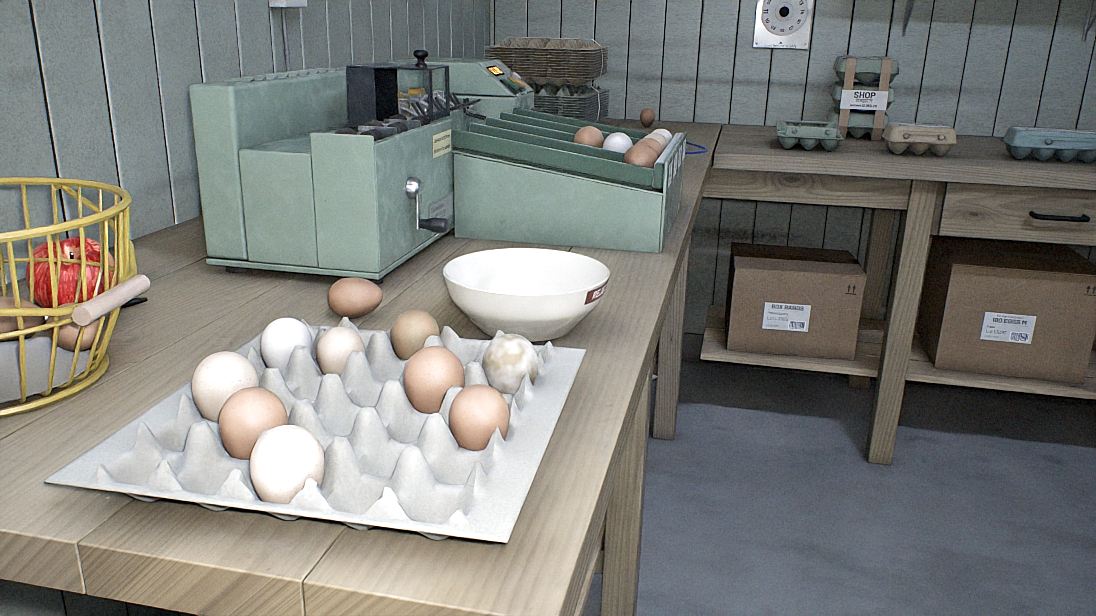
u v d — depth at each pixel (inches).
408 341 29.71
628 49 106.61
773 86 104.09
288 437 20.95
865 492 85.64
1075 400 107.42
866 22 99.73
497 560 20.54
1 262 32.70
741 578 72.07
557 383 27.89
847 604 69.15
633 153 47.06
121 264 29.02
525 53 92.10
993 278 87.16
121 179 47.07
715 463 90.56
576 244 48.40
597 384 30.45
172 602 20.75
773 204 108.37
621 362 32.42
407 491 21.58
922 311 100.02
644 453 57.15
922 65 99.80
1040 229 80.15
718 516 80.95
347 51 71.76
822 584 71.53
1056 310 86.65
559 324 33.29
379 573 19.96
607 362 32.39
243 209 40.56
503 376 27.23
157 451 23.32
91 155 44.72
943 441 96.44
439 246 47.86
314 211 39.69
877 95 92.28
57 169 42.69
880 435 90.08
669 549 75.77
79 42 43.22
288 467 20.68
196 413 25.21
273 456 20.68
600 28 106.51
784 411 102.93
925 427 99.68
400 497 21.46
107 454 22.87
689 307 114.95
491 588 19.53
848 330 92.10
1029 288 86.63
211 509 21.92
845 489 86.11
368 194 38.77
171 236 48.68
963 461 92.14
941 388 110.41
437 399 25.80
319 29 66.78
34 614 43.80
